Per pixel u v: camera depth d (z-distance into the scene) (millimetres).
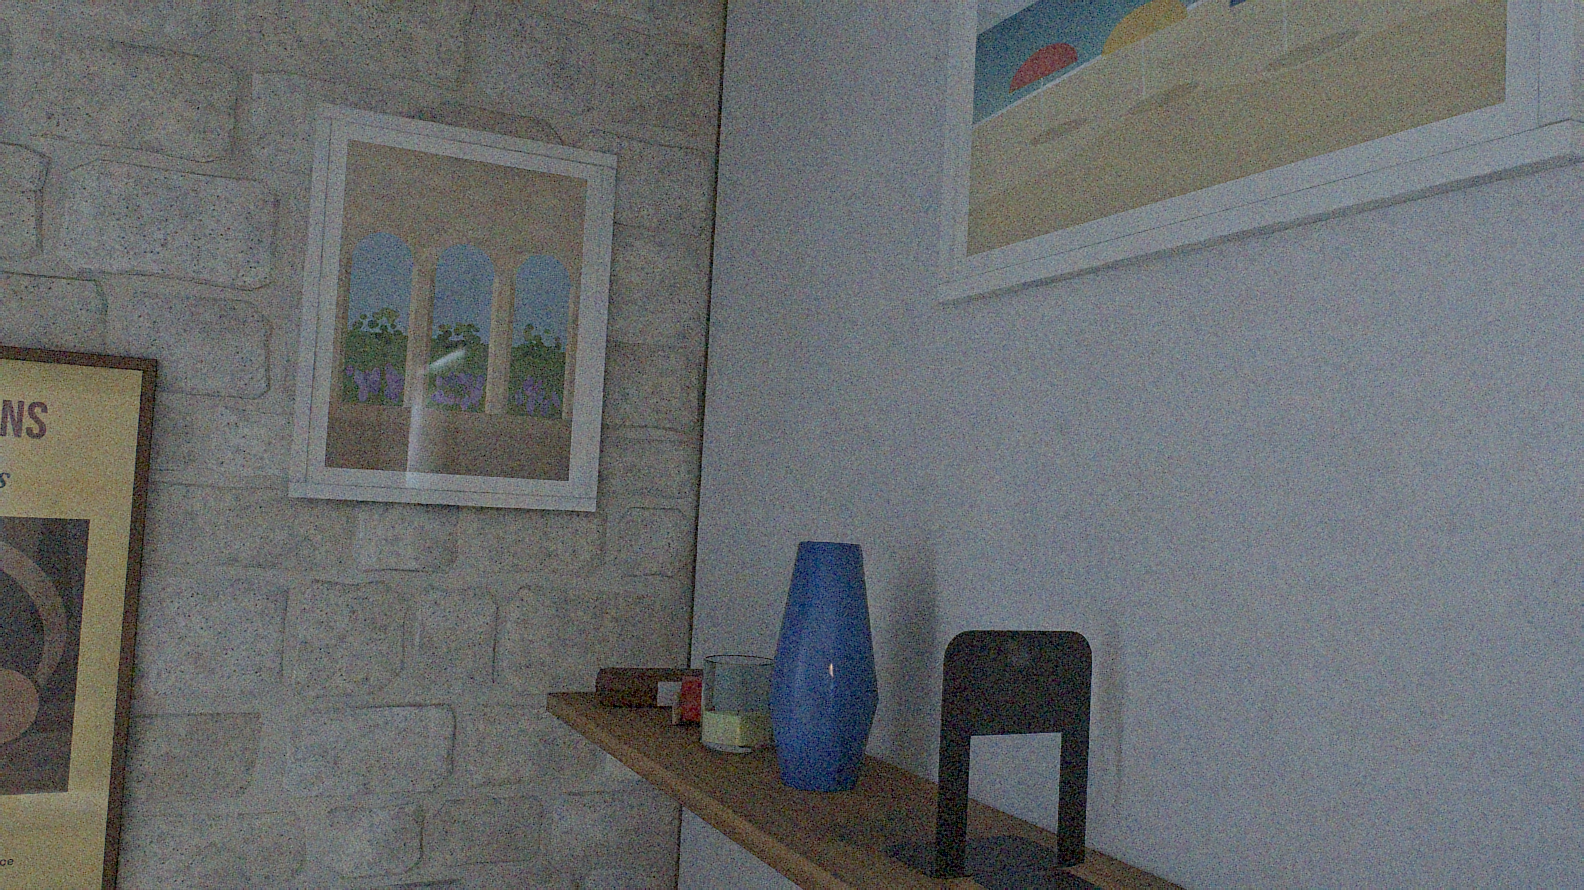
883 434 1223
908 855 848
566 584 1597
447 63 1532
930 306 1159
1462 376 659
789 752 1038
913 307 1187
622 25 1648
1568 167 615
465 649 1527
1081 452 943
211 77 1416
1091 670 858
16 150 1330
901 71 1241
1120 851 873
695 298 1683
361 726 1471
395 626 1495
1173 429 854
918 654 1135
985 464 1058
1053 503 970
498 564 1554
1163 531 856
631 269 1637
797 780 1036
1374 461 705
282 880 1439
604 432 1624
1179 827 823
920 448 1157
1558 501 608
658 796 1641
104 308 1368
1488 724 632
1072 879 812
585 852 1592
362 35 1489
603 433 1624
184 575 1403
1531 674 614
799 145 1452
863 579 1066
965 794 810
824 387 1349
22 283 1333
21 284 1332
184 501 1398
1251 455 789
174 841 1383
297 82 1459
